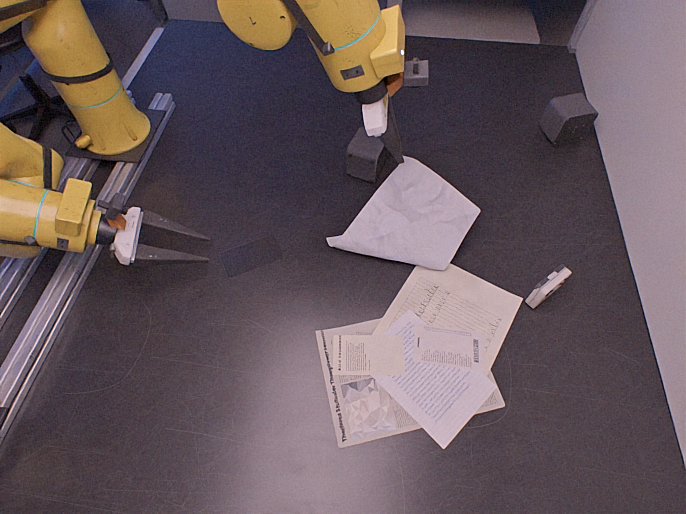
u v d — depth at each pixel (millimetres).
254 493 676
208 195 1003
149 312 843
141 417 738
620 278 881
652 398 752
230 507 666
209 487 680
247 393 759
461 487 679
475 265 899
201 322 831
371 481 684
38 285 876
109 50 2646
